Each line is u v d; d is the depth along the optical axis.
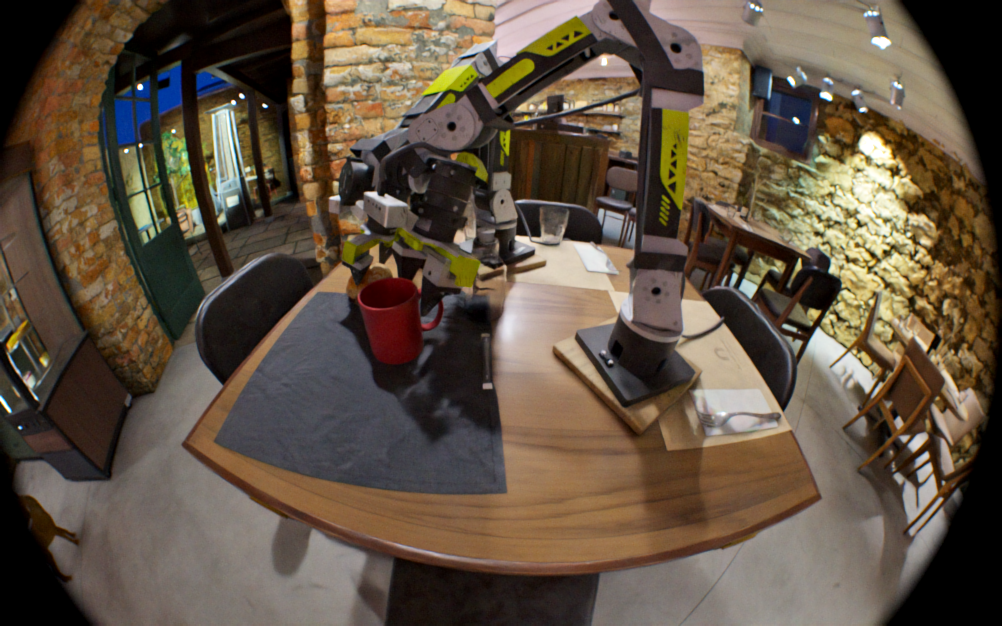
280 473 0.228
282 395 0.317
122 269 0.789
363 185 0.357
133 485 0.460
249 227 3.600
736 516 0.183
